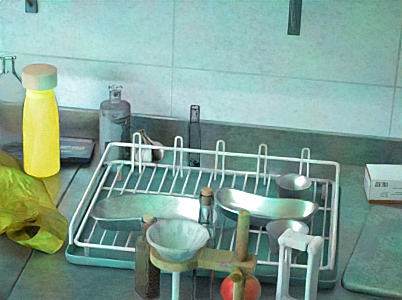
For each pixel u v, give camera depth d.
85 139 2.172
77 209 1.789
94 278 1.734
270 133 2.112
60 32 2.104
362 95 2.071
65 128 2.170
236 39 2.060
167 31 2.073
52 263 1.768
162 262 1.428
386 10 1.996
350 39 2.029
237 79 2.093
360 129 2.100
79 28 2.095
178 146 2.152
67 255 1.761
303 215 1.851
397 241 1.841
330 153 2.112
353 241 1.864
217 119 2.134
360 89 2.067
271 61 2.068
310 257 1.606
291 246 1.607
